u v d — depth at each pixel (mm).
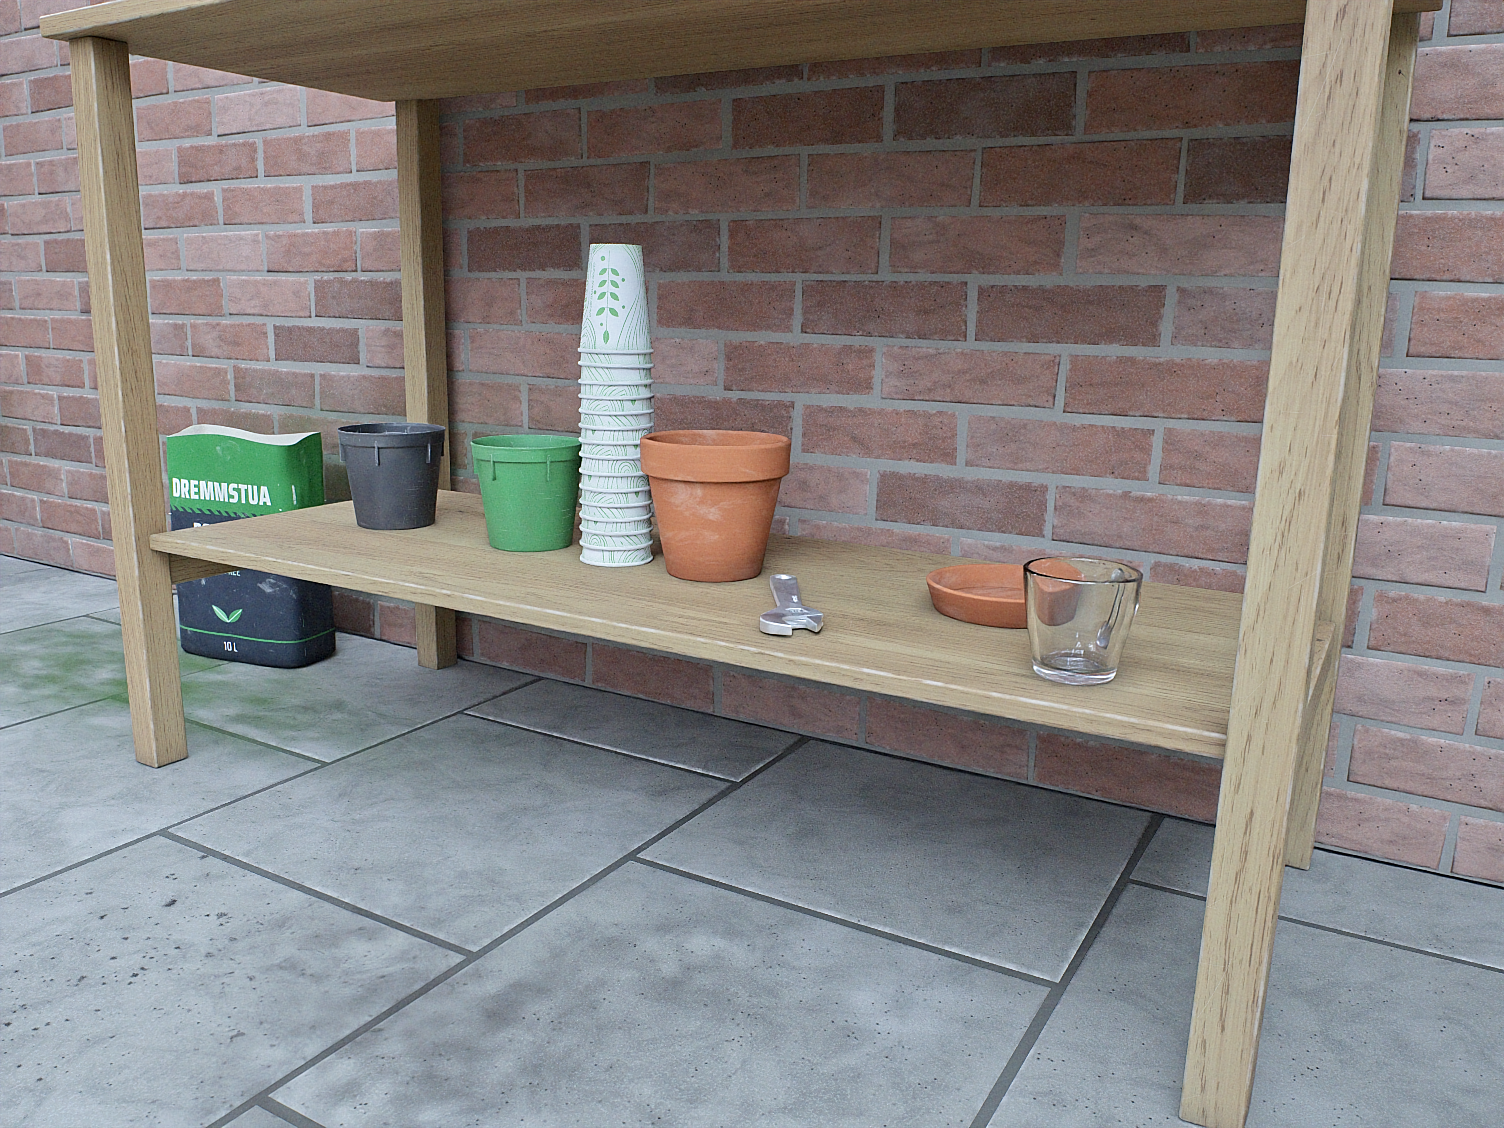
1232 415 1234
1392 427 1162
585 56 1323
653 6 1091
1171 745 809
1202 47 1183
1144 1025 947
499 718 1615
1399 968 1034
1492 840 1180
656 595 1135
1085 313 1293
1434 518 1158
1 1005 934
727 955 1042
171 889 1130
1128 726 822
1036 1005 975
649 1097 850
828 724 1556
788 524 1533
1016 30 1152
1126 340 1276
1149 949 1062
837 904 1133
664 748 1520
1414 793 1211
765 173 1456
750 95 1449
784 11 1100
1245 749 765
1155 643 1007
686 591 1154
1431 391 1139
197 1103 827
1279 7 1031
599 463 1232
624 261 1194
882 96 1364
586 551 1266
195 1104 826
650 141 1531
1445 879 1202
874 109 1372
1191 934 1089
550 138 1608
